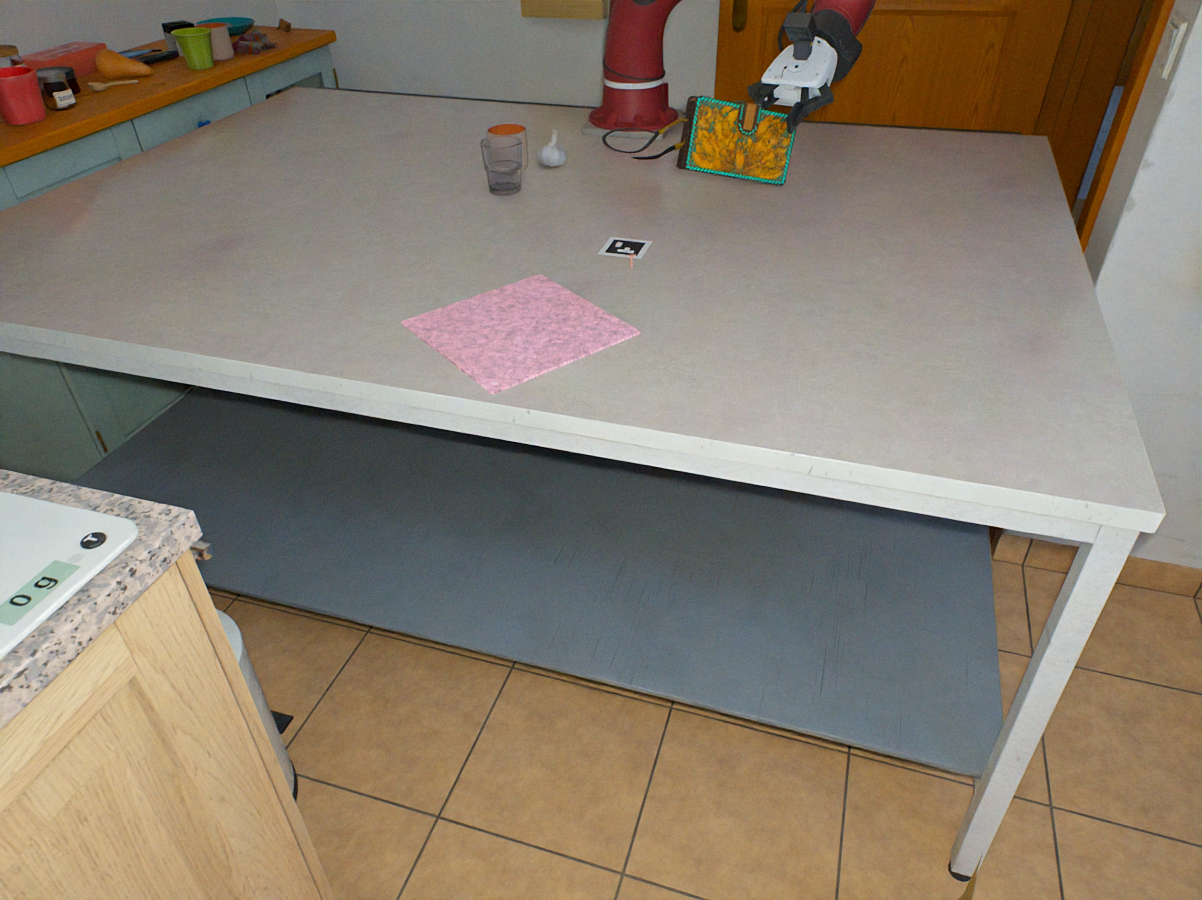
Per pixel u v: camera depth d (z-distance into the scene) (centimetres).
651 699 164.5
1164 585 183.7
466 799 148.7
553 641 147.0
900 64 239.5
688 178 171.5
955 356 113.7
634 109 192.4
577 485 181.2
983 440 98.6
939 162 175.3
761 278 134.1
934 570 159.0
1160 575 182.6
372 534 170.1
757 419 102.9
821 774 151.2
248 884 93.1
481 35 284.1
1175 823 143.6
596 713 162.2
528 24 277.4
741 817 145.1
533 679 168.9
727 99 256.3
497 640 147.4
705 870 138.0
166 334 123.0
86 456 212.0
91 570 63.9
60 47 220.1
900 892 134.9
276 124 206.6
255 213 160.3
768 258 140.0
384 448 193.4
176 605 74.7
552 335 119.8
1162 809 145.5
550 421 105.8
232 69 225.5
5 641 58.6
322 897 109.7
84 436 207.4
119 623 68.9
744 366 112.9
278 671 172.0
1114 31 225.6
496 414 107.8
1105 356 112.8
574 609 152.8
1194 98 133.6
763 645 145.4
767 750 155.2
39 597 61.7
